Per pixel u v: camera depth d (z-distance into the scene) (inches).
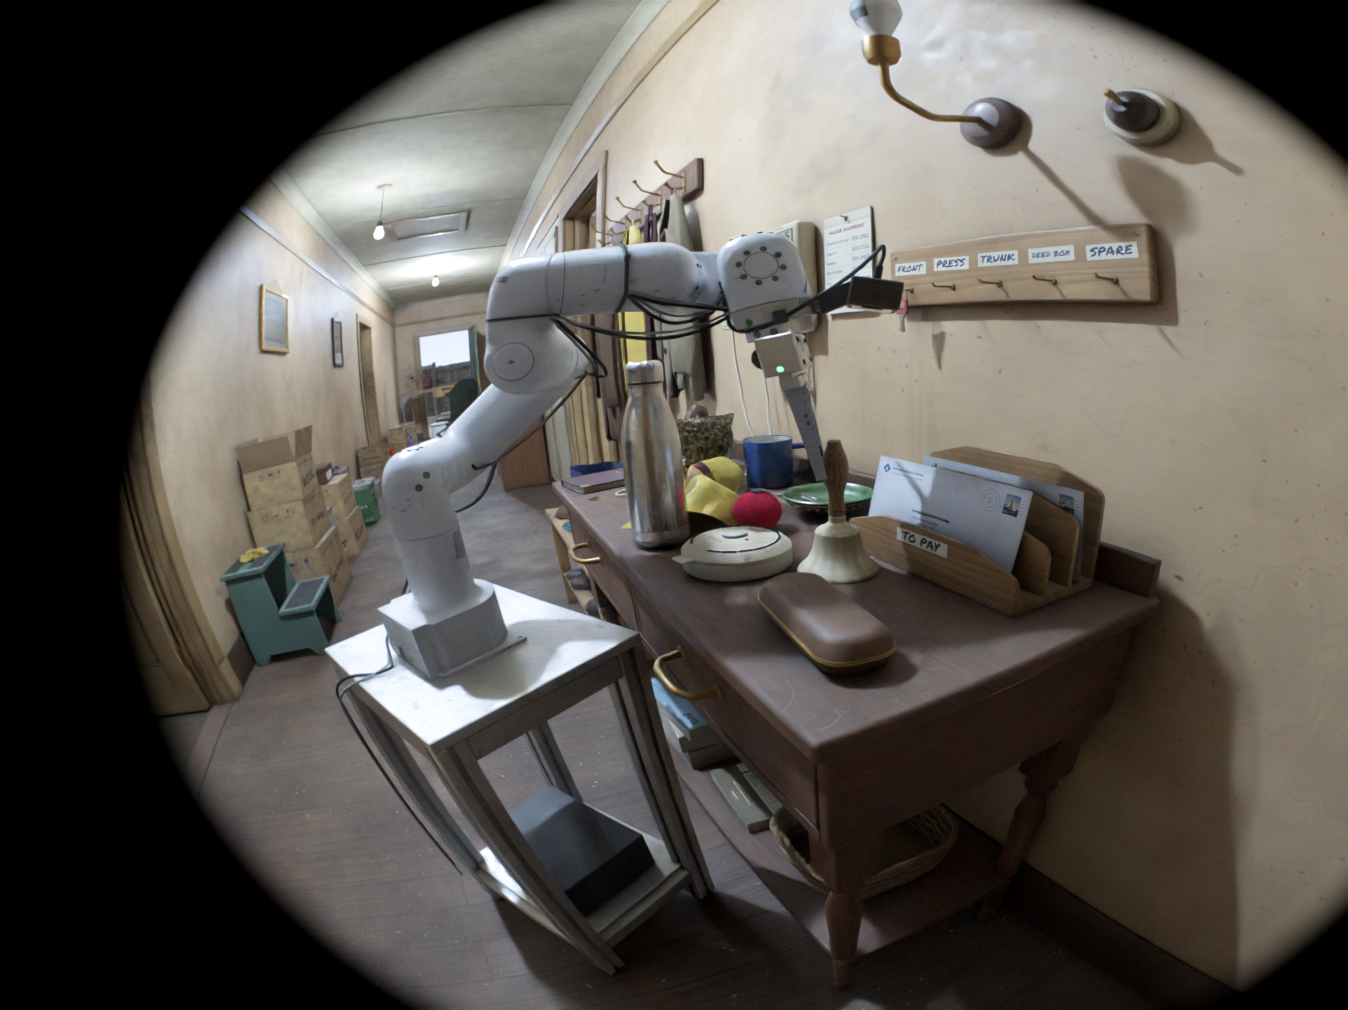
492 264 239.56
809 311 20.55
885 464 27.38
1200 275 16.97
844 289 20.39
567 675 23.90
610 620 48.54
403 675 22.56
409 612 23.08
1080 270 20.77
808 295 20.51
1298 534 16.67
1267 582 18.11
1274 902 16.82
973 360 28.38
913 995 26.51
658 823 32.37
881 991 27.10
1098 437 23.56
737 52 36.29
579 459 126.69
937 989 26.84
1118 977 24.62
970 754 19.20
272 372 89.50
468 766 19.52
